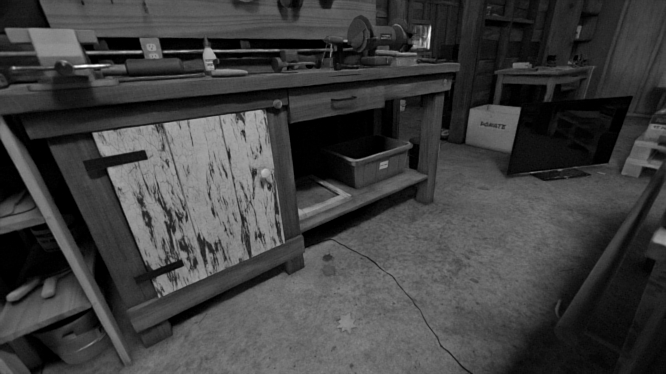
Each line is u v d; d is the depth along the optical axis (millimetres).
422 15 8270
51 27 1035
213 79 839
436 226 1661
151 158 824
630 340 795
